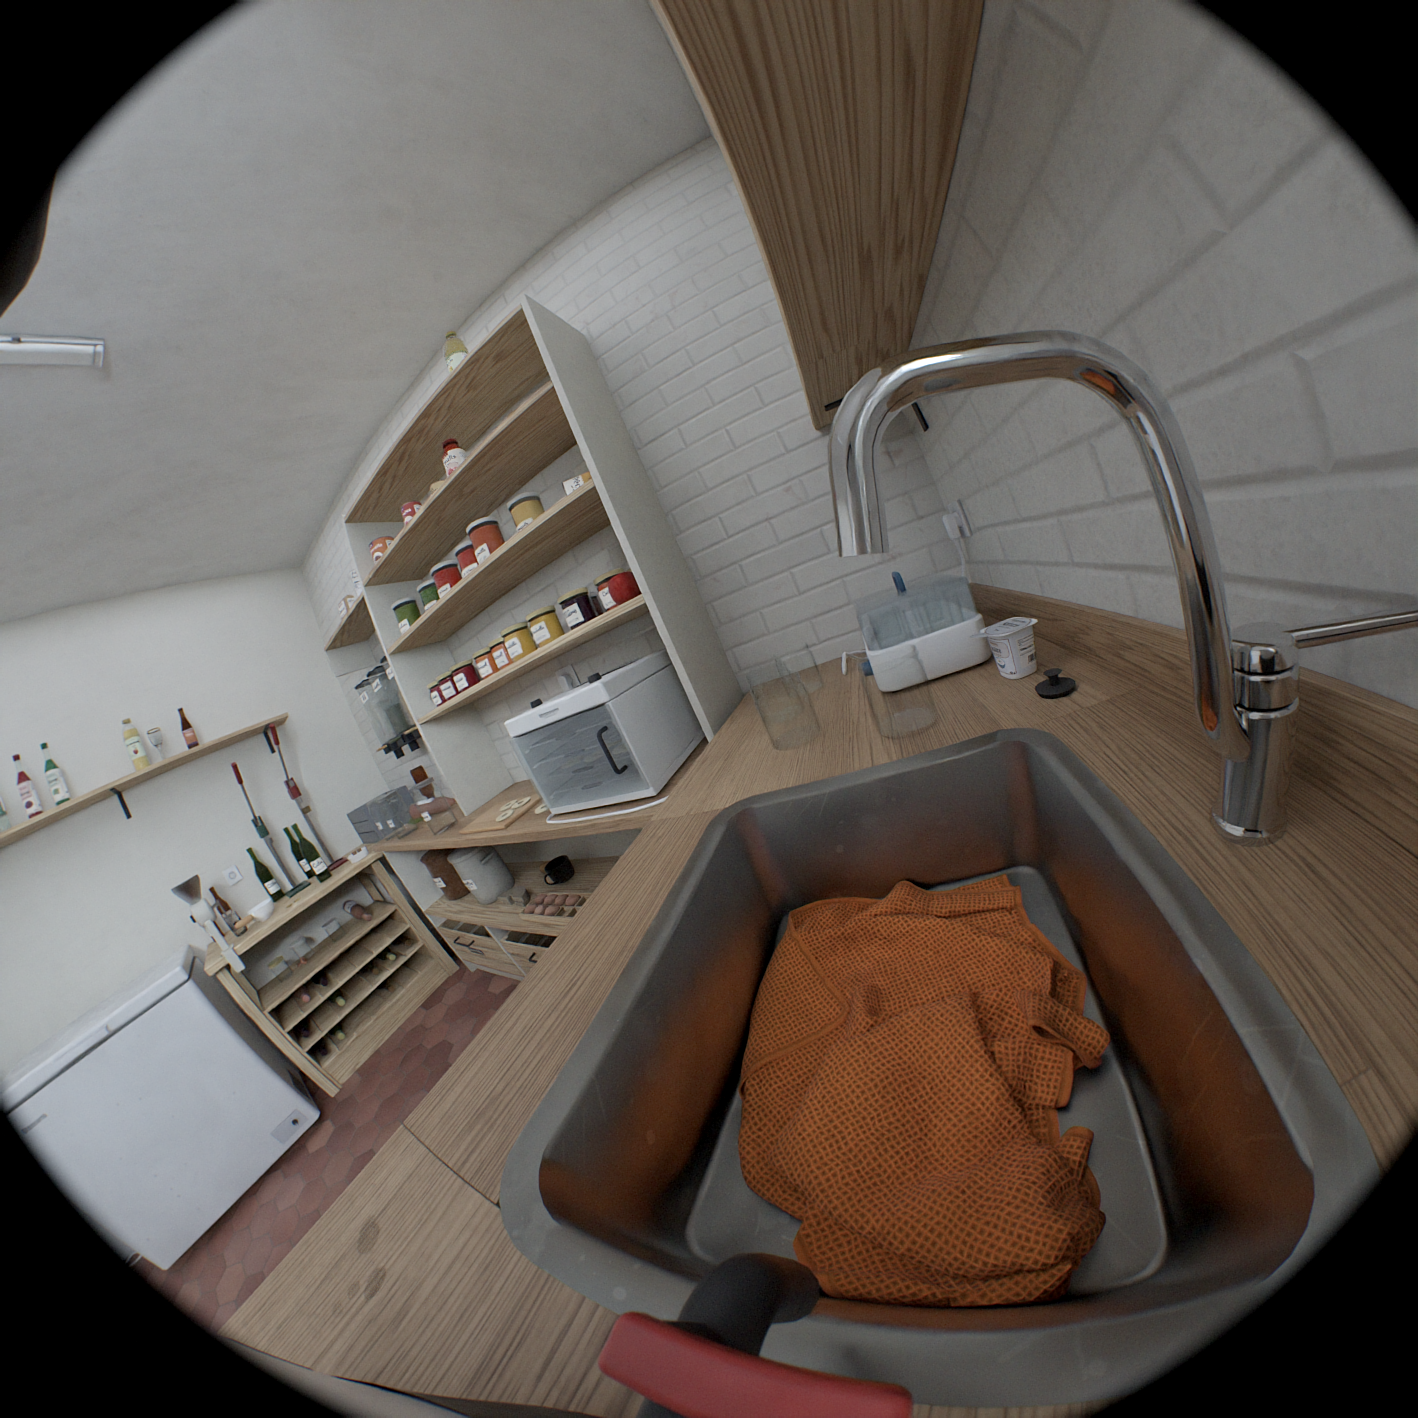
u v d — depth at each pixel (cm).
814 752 51.9
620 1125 16.4
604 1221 10.7
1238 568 14.3
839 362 54.0
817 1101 20.5
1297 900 6.7
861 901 43.6
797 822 43.4
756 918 41.5
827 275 32.0
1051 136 7.9
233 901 100.9
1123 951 15.8
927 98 10.2
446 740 130.1
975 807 36.5
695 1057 24.6
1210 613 10.4
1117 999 15.9
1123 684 30.7
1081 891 23.0
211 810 106.0
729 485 94.4
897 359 12.3
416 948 144.2
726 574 101.4
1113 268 12.2
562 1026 21.6
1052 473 34.1
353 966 117.7
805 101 11.2
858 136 14.3
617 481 82.3
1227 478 12.8
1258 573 12.7
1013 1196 8.5
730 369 84.9
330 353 78.2
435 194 49.9
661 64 33.9
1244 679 10.5
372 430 124.6
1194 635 11.5
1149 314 12.1
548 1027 21.7
